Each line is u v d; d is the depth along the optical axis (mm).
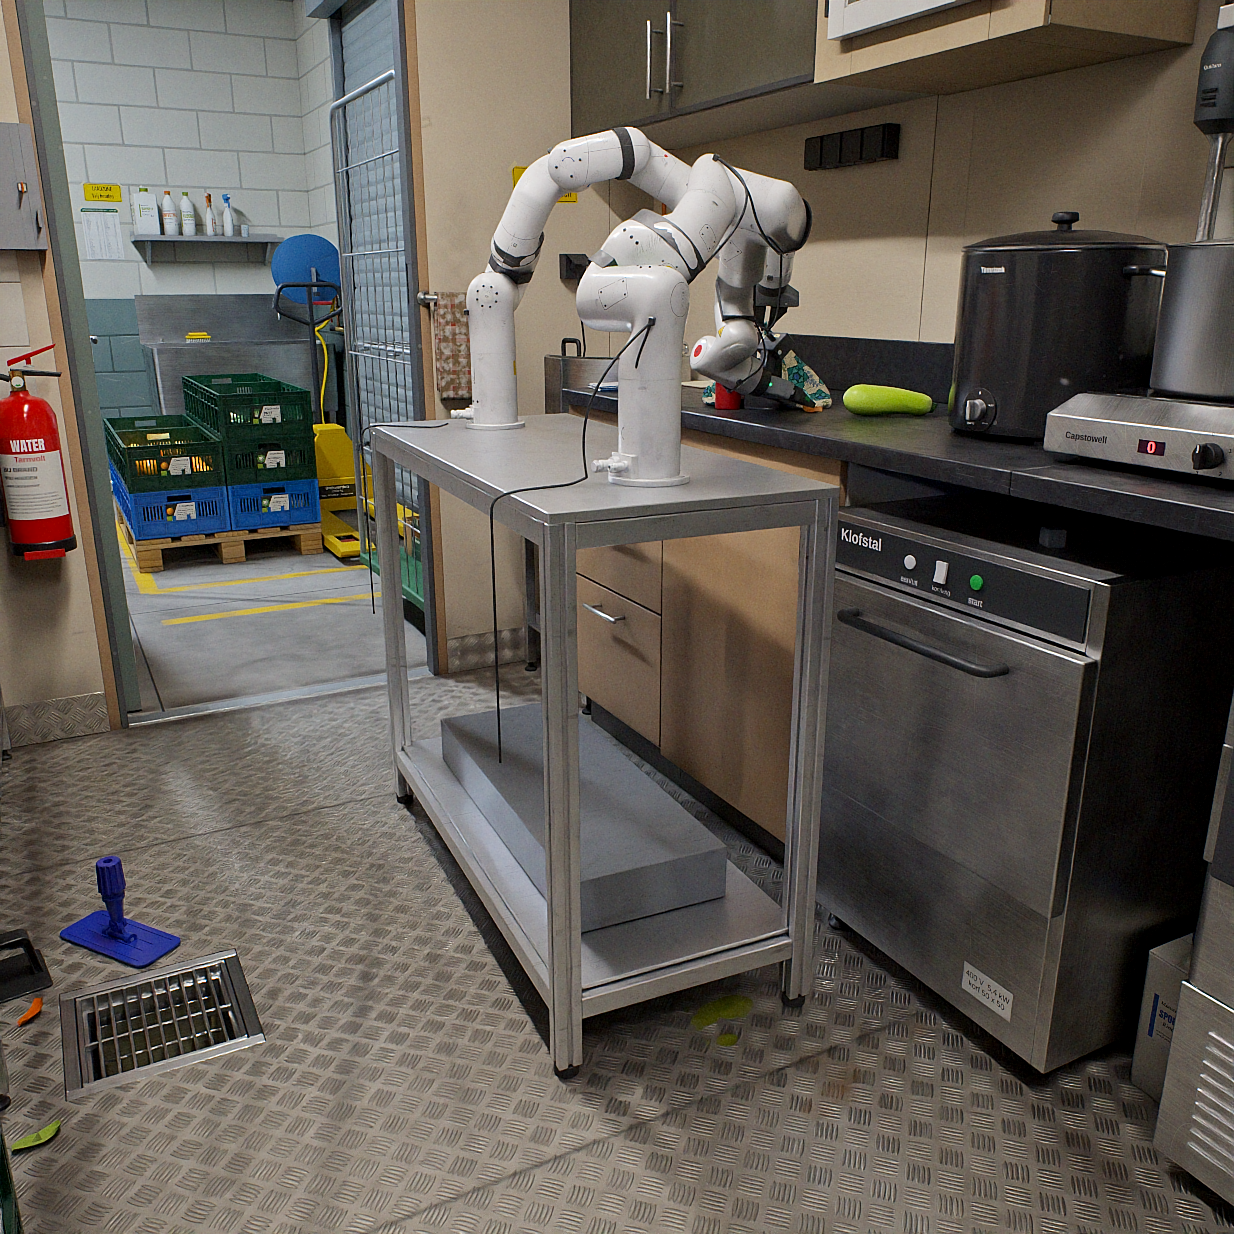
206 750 2915
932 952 1804
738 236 1843
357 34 5731
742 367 2109
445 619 3434
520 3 3046
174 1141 1581
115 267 6777
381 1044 1781
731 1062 1737
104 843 2429
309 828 2493
